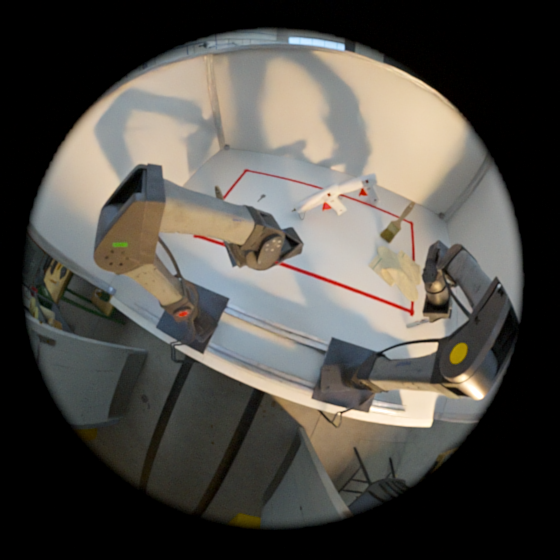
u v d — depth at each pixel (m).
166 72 0.351
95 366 0.769
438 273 0.302
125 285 0.607
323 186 0.819
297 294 0.599
